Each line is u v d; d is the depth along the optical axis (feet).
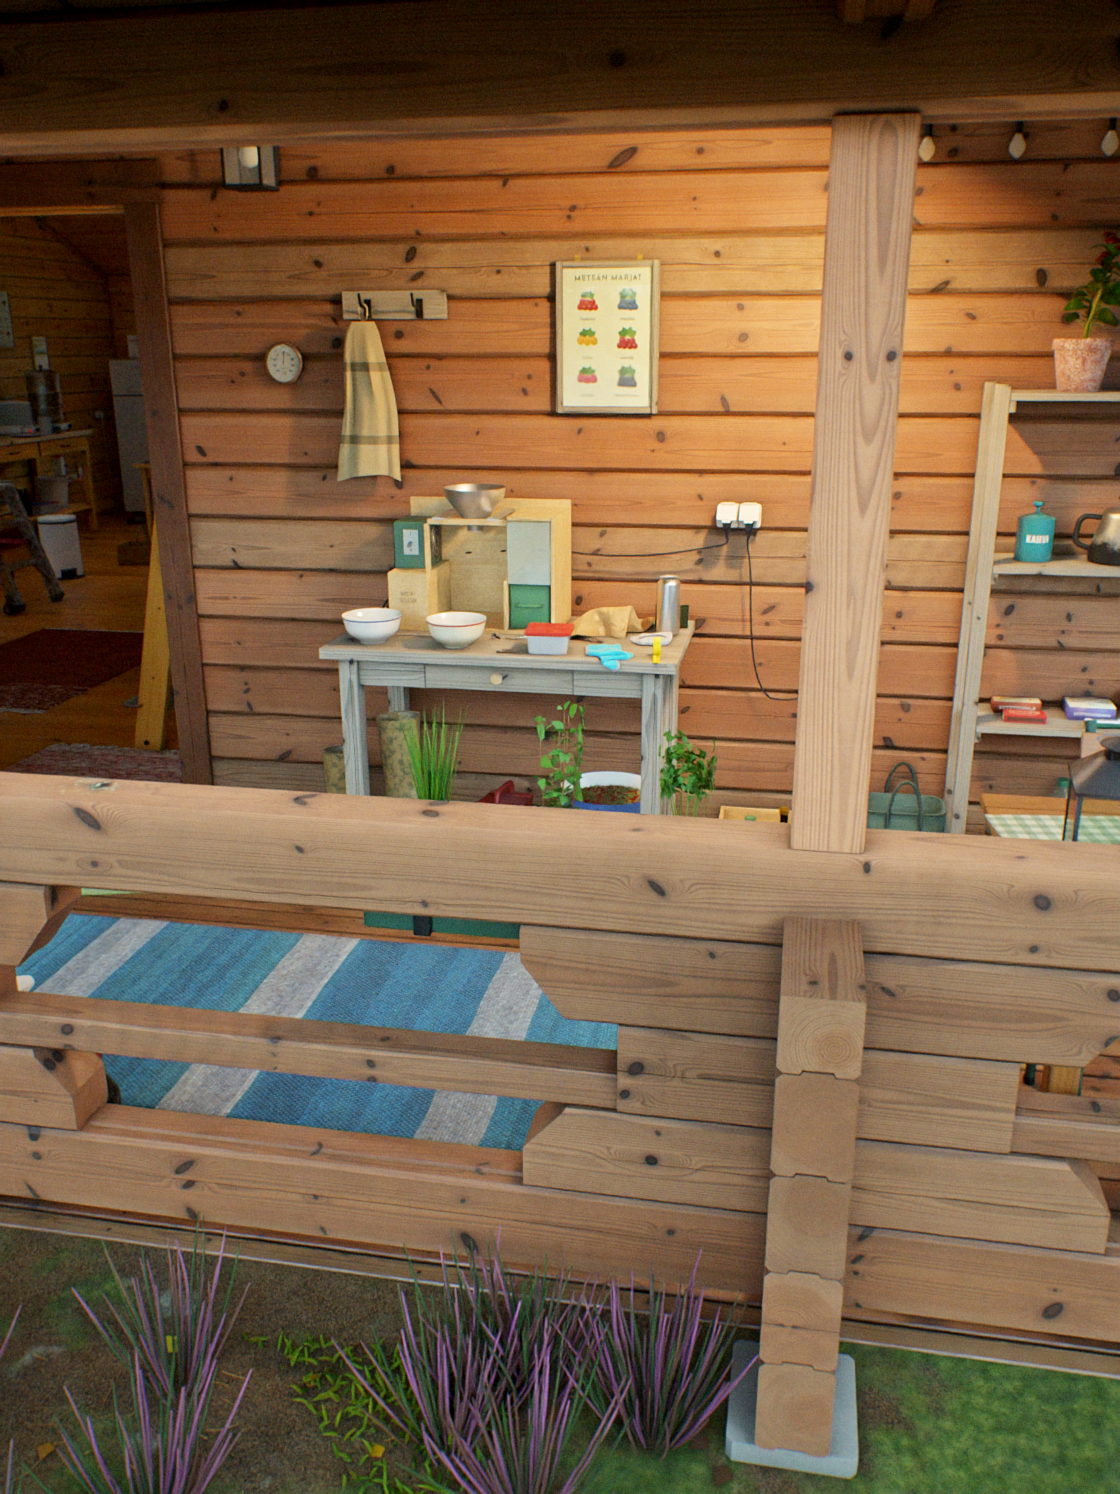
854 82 5.131
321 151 12.022
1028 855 6.123
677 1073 6.705
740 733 12.997
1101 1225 6.504
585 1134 6.933
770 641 12.676
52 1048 7.647
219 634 13.776
